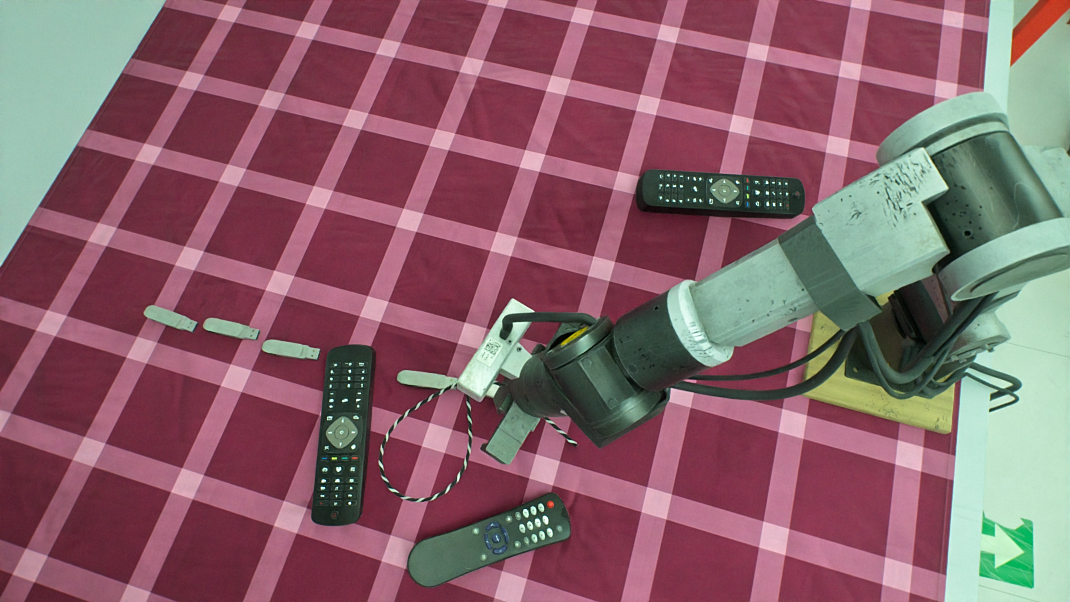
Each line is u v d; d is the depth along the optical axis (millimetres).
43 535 687
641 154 825
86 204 827
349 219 806
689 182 783
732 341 412
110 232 811
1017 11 1789
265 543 677
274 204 817
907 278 362
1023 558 1313
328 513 664
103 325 768
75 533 687
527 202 806
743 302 401
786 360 726
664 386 448
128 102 880
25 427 729
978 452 688
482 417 715
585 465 694
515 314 529
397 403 724
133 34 901
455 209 806
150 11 918
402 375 726
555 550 665
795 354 728
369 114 860
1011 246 318
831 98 844
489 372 567
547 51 886
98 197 830
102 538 684
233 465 706
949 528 660
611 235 787
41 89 792
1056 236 314
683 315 413
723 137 829
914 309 600
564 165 823
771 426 701
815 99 844
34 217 823
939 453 686
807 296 377
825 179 803
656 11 904
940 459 683
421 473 696
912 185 342
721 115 841
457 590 655
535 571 659
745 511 672
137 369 748
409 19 914
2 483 708
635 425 496
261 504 691
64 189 835
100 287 786
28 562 678
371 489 692
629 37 890
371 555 670
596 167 820
